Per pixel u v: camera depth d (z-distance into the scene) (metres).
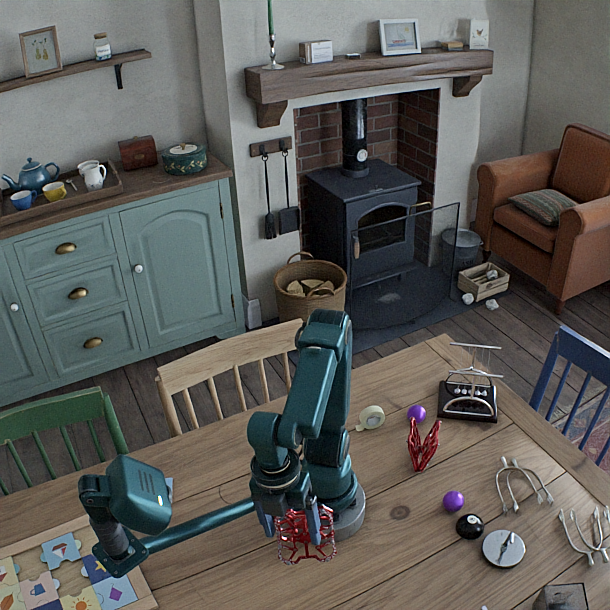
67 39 2.101
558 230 2.605
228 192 2.336
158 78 2.382
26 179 2.111
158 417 2.392
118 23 2.168
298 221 2.652
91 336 2.371
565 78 3.106
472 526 1.028
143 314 2.438
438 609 0.916
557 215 2.709
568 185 2.942
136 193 2.137
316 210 2.942
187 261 2.414
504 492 1.117
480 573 0.968
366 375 1.439
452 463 1.193
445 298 2.974
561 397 2.368
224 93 2.252
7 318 2.144
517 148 3.645
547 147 3.450
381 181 2.801
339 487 0.998
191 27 2.325
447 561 0.997
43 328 2.238
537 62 3.256
